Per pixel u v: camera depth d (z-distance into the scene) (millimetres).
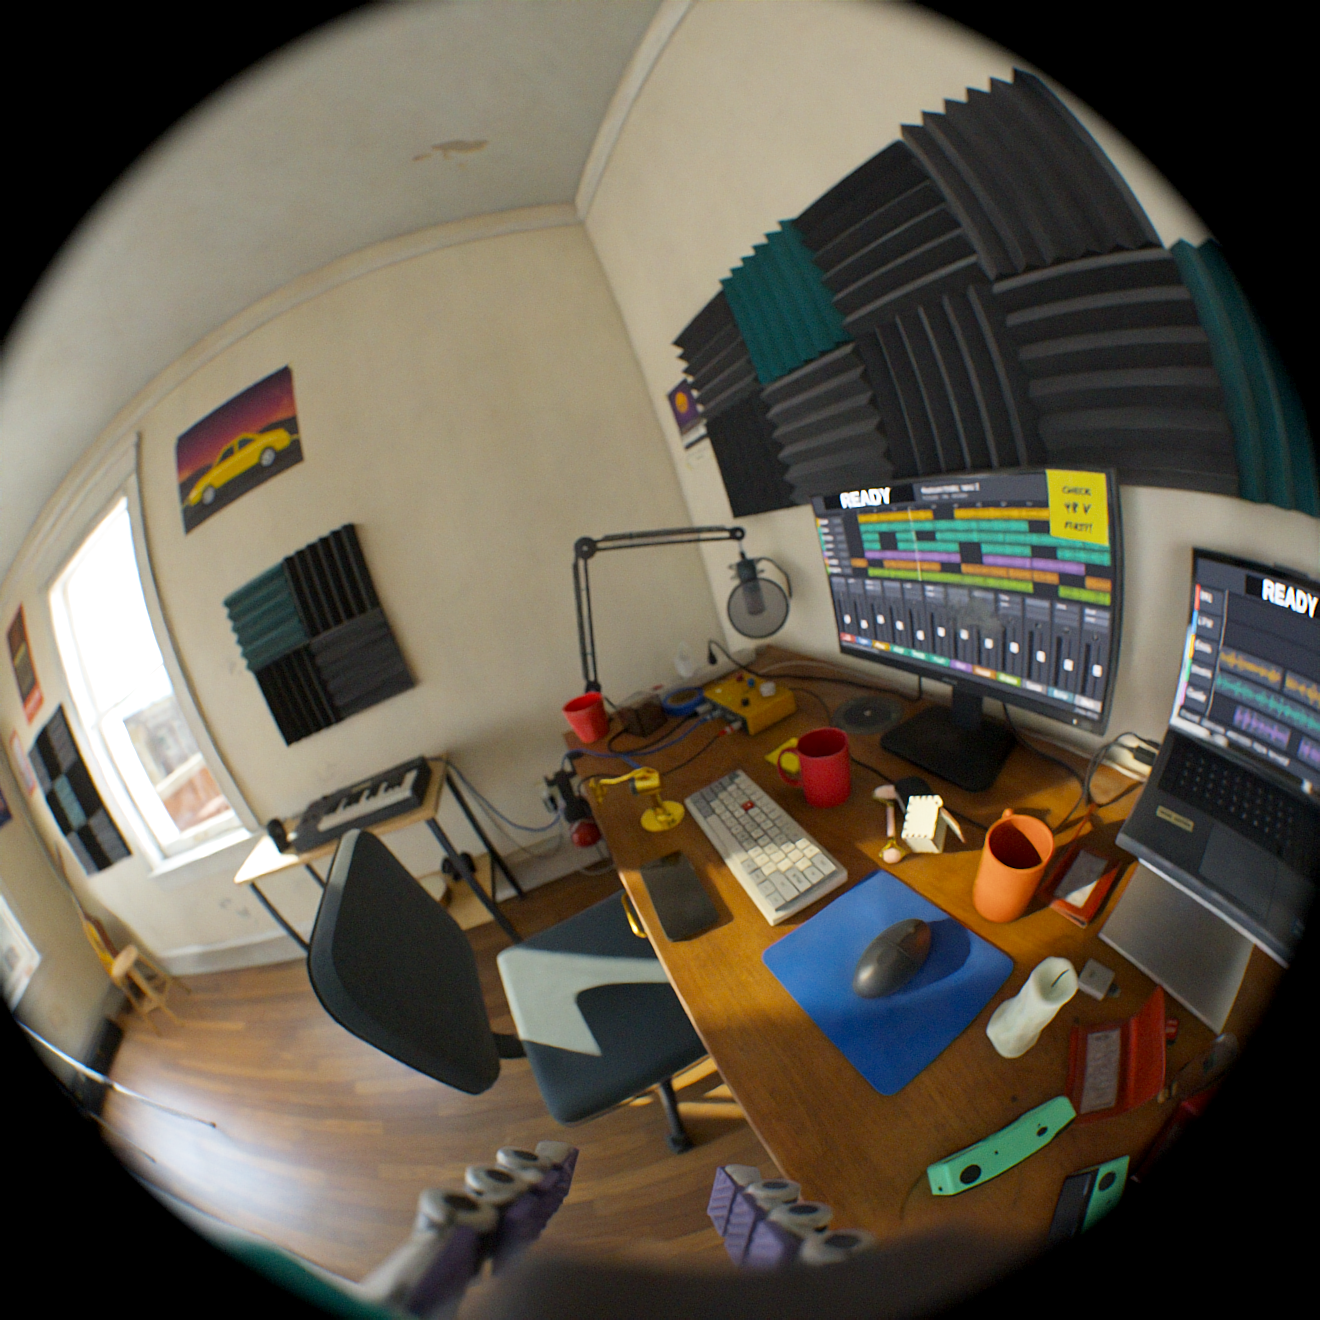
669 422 1320
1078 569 282
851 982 313
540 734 1489
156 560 817
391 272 894
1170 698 243
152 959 878
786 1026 298
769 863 490
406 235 849
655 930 472
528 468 1275
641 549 1461
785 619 989
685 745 893
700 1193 394
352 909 404
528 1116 654
